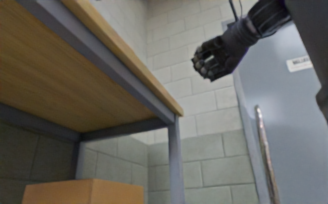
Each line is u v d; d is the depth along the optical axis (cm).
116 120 100.3
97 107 86.9
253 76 201.7
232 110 179.3
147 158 192.0
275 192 84.3
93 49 49.3
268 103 186.3
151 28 260.3
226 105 183.1
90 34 49.4
